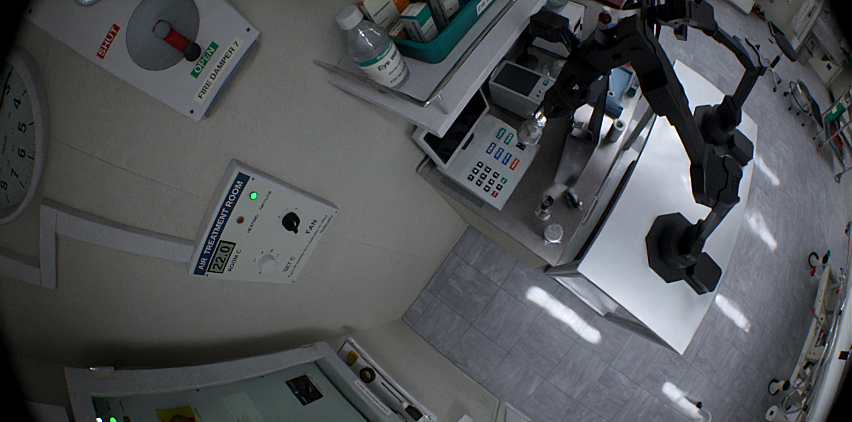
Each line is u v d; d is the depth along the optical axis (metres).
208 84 0.250
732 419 0.649
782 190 0.871
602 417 1.153
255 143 0.404
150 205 0.278
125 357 0.272
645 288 0.592
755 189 1.030
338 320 1.034
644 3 0.343
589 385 1.255
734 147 0.509
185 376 0.325
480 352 1.541
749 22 1.075
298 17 0.332
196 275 0.376
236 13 0.224
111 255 0.228
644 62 0.219
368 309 1.225
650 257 0.600
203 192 0.359
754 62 0.236
